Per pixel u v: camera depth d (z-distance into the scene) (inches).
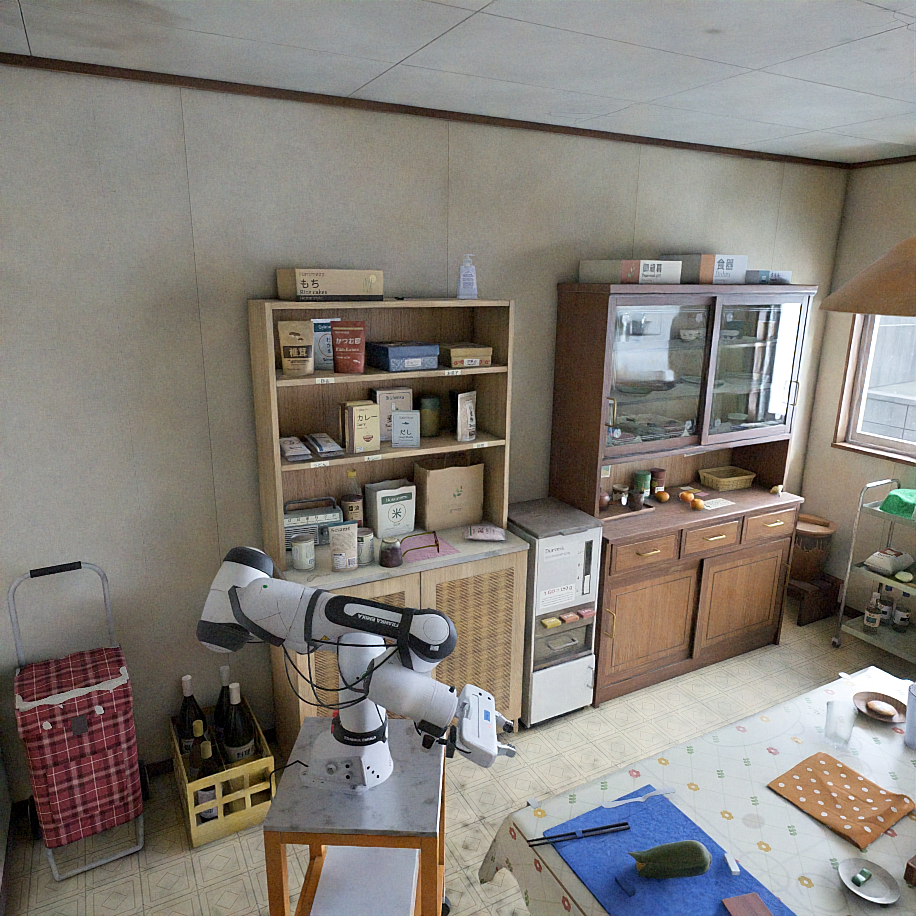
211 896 81.80
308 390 97.86
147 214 83.70
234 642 53.63
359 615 51.58
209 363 91.12
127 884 83.28
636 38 67.05
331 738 64.61
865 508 129.25
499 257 107.54
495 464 106.72
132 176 82.04
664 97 89.08
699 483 139.09
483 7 59.85
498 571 100.82
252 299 90.98
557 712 112.32
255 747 107.50
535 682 108.40
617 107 94.64
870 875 52.16
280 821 59.81
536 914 53.55
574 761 105.16
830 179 138.25
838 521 150.60
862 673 79.91
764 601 134.05
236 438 95.10
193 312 88.73
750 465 139.52
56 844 83.12
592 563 108.96
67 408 84.60
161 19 63.33
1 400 81.19
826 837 56.44
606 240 116.25
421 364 95.51
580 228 113.26
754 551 128.66
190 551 95.81
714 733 69.14
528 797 97.82
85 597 90.77
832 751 66.70
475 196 103.23
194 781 86.52
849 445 146.80
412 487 103.84
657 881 51.97
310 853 77.00
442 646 51.47
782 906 50.02
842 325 144.84
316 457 92.15
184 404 90.86
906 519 122.93
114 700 81.97
